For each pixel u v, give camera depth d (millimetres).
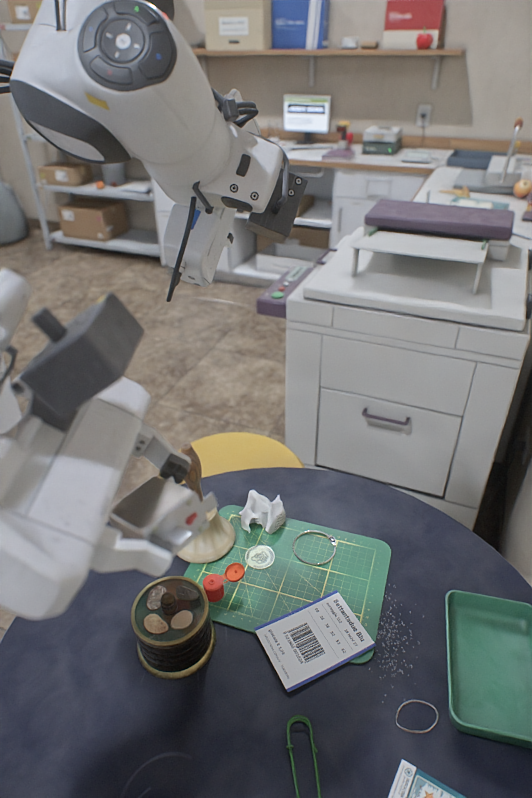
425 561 683
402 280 1438
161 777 488
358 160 3204
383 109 3499
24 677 565
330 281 1437
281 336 3286
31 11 3635
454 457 1500
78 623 616
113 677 564
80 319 304
